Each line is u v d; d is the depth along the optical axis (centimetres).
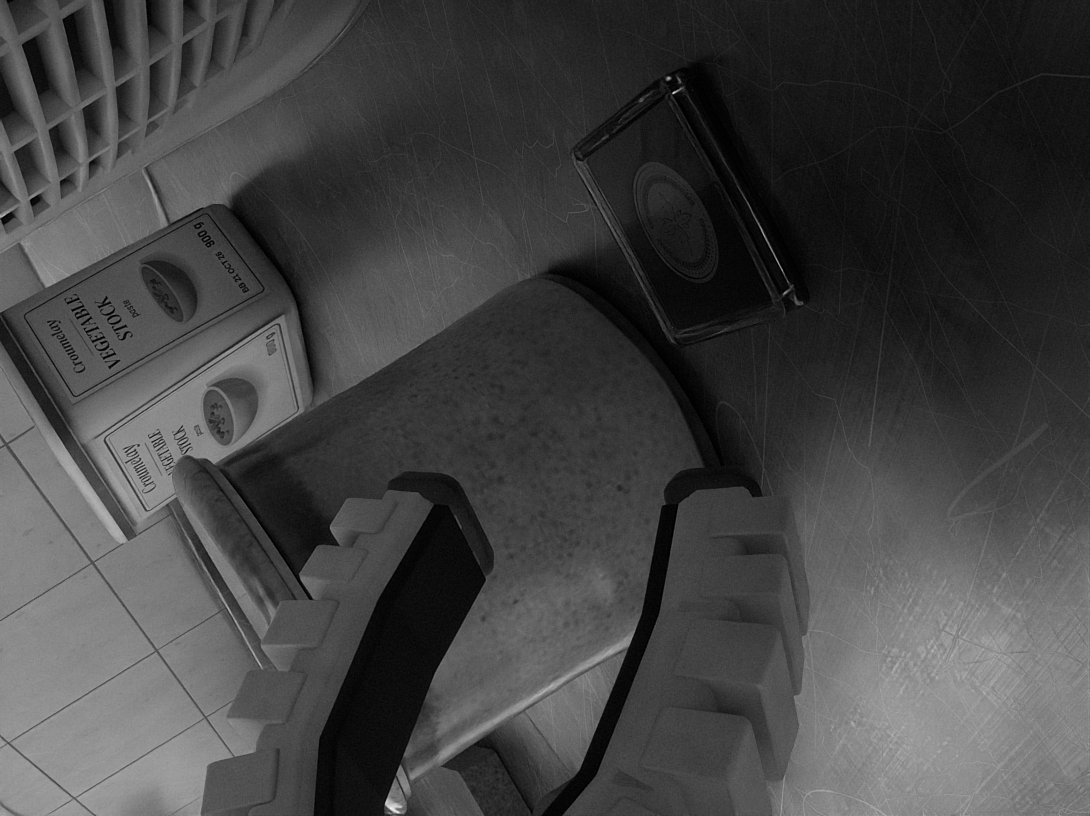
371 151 34.7
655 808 13.0
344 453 26.8
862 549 22.1
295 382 62.2
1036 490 16.0
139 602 119.2
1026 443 15.6
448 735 28.2
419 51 27.1
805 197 17.3
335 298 49.6
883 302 17.1
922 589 20.8
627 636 28.6
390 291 41.9
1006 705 19.9
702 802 13.2
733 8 15.9
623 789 13.3
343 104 34.3
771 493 24.5
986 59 12.0
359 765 16.9
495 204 29.0
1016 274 13.8
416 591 17.7
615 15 18.9
